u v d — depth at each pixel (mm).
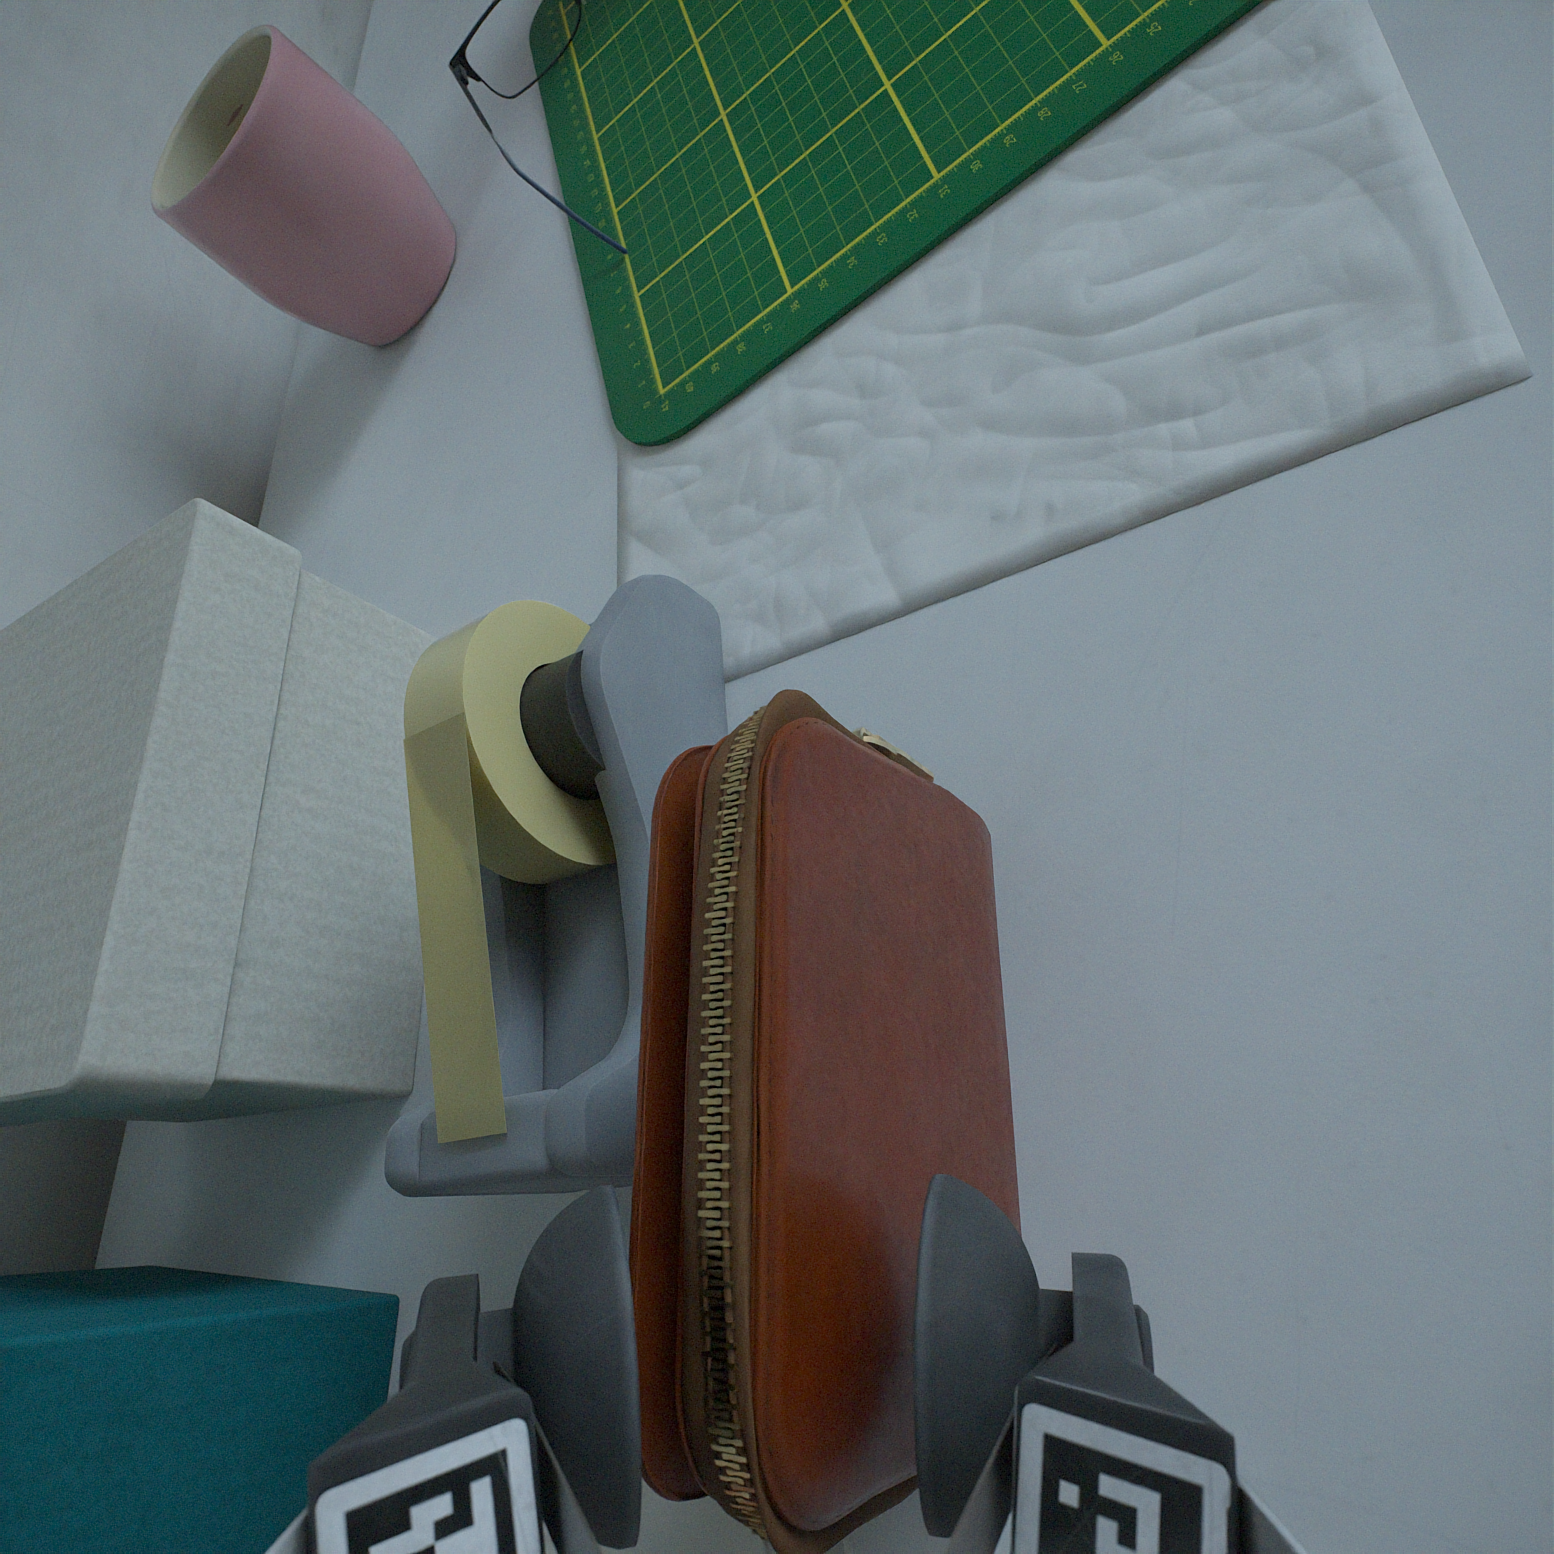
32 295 416
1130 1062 186
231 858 256
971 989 181
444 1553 87
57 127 437
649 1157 134
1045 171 260
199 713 258
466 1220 265
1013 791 215
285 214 372
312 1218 299
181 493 455
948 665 233
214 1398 227
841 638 252
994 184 265
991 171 267
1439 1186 156
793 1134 126
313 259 386
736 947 130
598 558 316
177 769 250
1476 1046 158
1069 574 222
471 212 433
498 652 224
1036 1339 115
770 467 285
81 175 442
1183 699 200
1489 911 162
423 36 522
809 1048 132
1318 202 215
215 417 475
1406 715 177
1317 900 177
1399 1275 155
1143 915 192
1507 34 203
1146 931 191
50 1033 229
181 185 401
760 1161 123
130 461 438
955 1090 168
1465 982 161
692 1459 120
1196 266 227
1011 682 223
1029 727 217
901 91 296
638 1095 135
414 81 511
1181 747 198
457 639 222
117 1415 210
